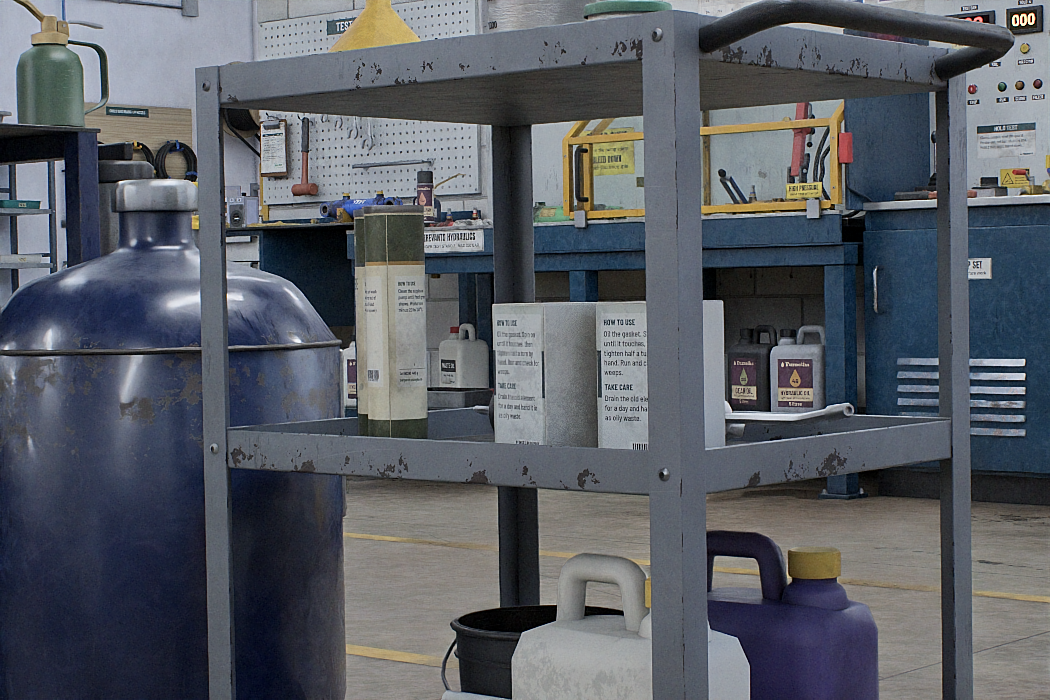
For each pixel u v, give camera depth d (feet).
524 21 6.802
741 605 6.432
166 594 7.124
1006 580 15.121
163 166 47.817
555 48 5.619
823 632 6.267
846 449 5.979
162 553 7.118
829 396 20.960
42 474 7.170
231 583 6.680
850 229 21.465
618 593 14.825
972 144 21.575
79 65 8.464
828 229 20.802
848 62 5.973
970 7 21.533
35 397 7.173
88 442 7.108
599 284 26.278
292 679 7.367
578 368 5.947
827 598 6.363
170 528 7.120
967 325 6.468
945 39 5.858
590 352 5.970
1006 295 19.998
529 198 7.610
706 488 5.481
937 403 20.507
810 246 21.026
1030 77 21.125
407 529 18.931
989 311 20.121
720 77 5.925
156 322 7.160
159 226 7.603
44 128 8.286
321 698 7.506
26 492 7.209
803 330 21.854
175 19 48.542
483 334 26.889
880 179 21.174
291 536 7.360
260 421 7.255
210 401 6.571
